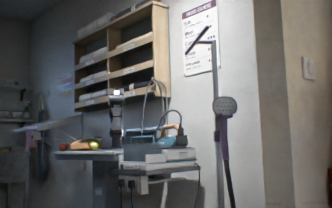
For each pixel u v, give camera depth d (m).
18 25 4.393
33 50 4.355
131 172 1.925
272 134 1.309
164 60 2.394
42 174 3.824
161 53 2.383
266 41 1.349
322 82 1.465
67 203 3.467
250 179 1.896
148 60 2.594
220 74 2.091
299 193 1.253
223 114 1.559
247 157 1.918
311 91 1.394
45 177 3.890
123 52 2.629
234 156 1.983
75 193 3.355
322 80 1.467
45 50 4.075
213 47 1.717
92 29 3.011
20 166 3.636
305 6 1.438
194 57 2.251
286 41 1.308
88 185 3.180
